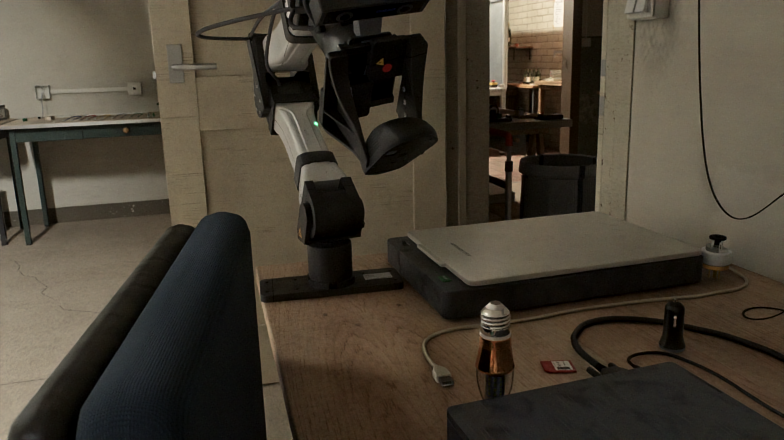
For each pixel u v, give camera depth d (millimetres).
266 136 1981
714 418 509
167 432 296
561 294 827
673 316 686
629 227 1010
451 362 684
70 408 309
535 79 6864
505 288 800
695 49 1027
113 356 370
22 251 3791
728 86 968
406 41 695
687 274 882
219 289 459
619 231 989
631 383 567
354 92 716
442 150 2108
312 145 924
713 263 883
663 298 836
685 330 746
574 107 5402
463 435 501
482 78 2149
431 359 684
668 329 692
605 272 840
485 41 2125
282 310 840
